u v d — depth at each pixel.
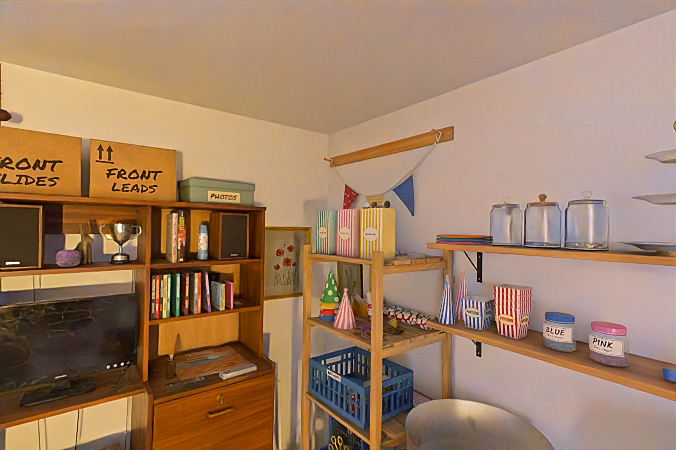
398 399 1.503
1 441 1.460
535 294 1.329
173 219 1.562
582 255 0.994
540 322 1.314
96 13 1.098
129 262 1.526
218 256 1.720
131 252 1.720
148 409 1.360
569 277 1.240
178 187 1.749
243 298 1.967
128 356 1.501
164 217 1.778
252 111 1.971
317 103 1.825
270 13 1.070
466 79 1.513
